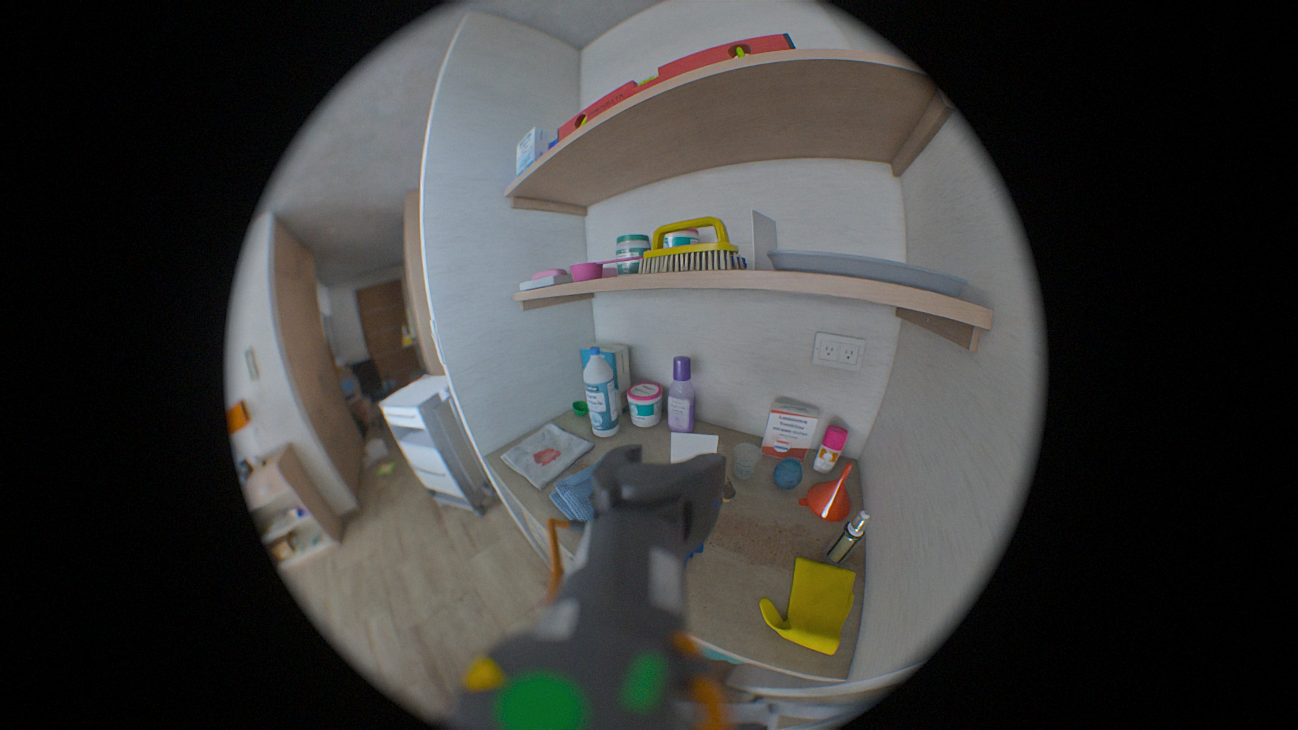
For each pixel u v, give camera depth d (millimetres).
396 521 929
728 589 240
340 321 1985
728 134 277
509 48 232
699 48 251
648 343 724
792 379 489
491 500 1308
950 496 83
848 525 222
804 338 445
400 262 2633
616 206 621
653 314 678
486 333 535
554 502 411
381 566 576
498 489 611
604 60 390
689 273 273
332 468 731
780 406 473
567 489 440
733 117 225
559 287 435
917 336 225
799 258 202
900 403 266
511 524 1145
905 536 133
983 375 69
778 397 524
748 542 311
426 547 839
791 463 467
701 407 679
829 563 224
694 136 297
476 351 521
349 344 2197
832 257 179
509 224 514
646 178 495
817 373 446
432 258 381
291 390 462
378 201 896
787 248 405
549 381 726
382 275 2508
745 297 503
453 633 434
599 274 436
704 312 580
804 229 366
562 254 675
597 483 146
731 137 285
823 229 341
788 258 210
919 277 121
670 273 289
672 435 476
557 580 99
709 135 289
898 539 145
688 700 287
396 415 847
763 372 532
